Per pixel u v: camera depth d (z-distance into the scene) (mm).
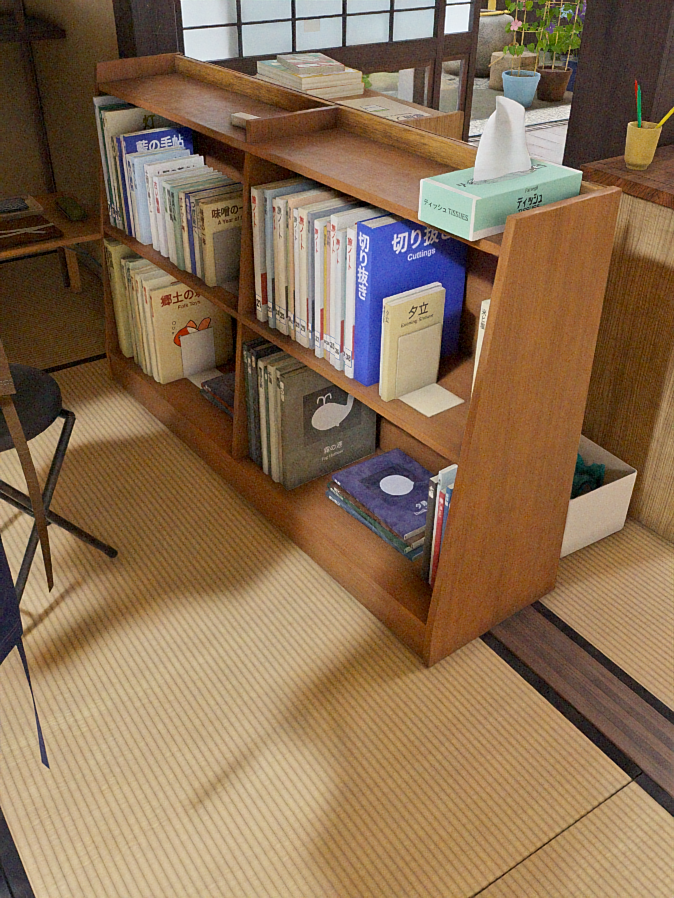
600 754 1493
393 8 2699
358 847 1347
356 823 1380
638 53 1897
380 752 1492
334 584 1839
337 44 2668
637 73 1914
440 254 1568
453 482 1578
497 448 1444
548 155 4608
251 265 1815
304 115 1727
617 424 1989
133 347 2407
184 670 1638
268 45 2543
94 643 1692
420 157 1615
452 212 1265
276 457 1933
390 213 1502
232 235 1948
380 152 1640
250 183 1722
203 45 2434
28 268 3247
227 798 1415
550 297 1341
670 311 1772
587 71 2022
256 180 1728
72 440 2285
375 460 1957
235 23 2440
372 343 1564
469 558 1553
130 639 1702
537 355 1391
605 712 1562
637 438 1952
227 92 2055
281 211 1639
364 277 1500
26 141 3152
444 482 1559
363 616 1761
